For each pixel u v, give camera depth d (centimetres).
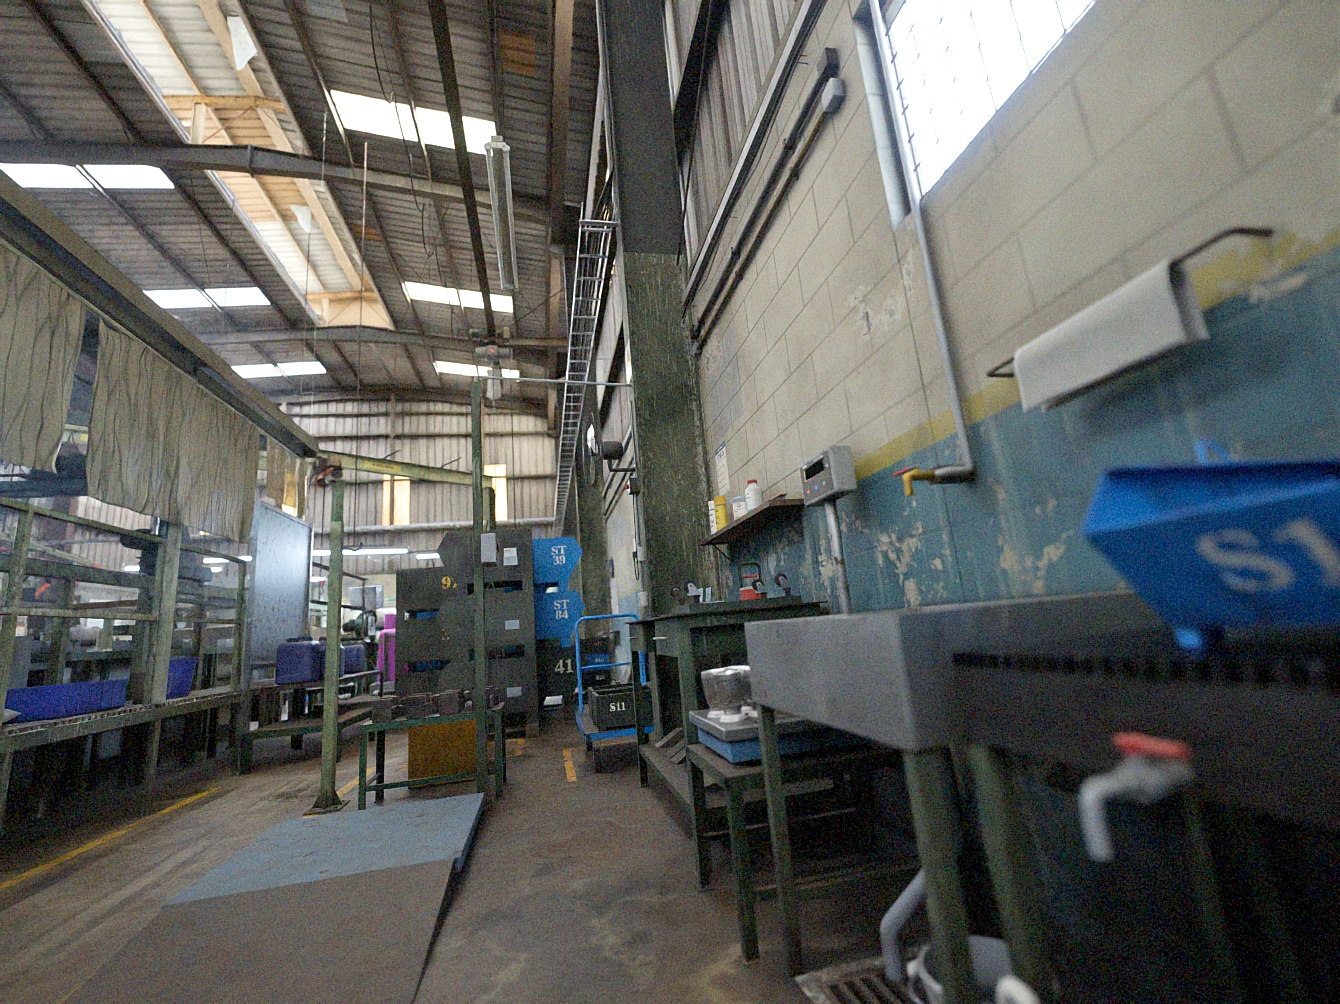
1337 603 49.9
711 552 370.2
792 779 154.5
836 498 199.4
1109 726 61.0
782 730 159.9
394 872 197.9
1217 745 51.2
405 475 1042.9
